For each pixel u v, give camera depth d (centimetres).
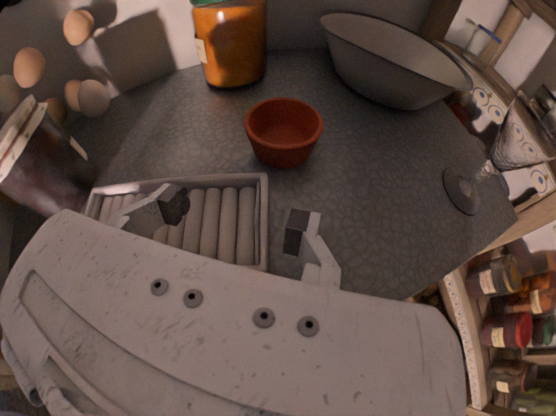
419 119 24.2
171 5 15.0
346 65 20.2
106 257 5.9
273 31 24.8
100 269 5.5
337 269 7.7
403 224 18.3
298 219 9.6
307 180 19.1
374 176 19.8
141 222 9.6
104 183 18.0
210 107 22.1
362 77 20.1
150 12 14.4
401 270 16.8
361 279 16.4
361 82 21.1
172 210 10.3
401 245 17.6
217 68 19.9
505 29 16.2
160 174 18.6
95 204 14.1
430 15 20.6
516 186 38.2
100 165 18.8
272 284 6.1
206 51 17.9
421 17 22.8
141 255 6.2
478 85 21.1
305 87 24.2
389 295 16.0
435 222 18.6
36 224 15.5
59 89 15.3
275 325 5.2
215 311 5.3
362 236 17.6
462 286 40.8
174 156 19.4
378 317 5.6
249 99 22.8
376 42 25.5
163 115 21.6
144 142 20.0
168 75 25.1
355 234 17.6
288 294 5.9
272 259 16.5
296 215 9.8
